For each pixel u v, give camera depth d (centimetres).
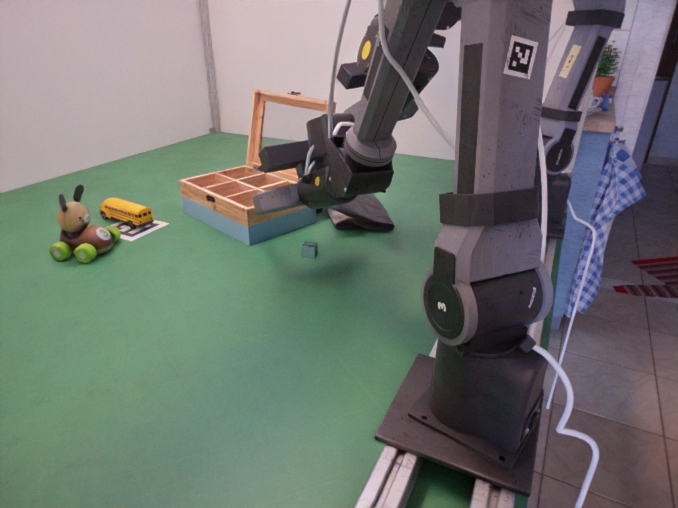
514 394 36.3
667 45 410.5
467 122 32.4
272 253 80.7
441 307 36.4
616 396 168.2
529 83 30.8
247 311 64.5
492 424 38.6
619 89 202.5
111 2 122.9
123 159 134.6
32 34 107.1
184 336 59.3
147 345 57.6
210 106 164.1
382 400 49.5
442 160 136.1
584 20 72.8
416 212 98.6
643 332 203.3
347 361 55.1
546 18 29.8
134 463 42.2
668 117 430.0
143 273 74.0
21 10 104.0
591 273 197.1
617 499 131.7
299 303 66.4
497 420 38.2
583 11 72.8
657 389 171.9
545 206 43.8
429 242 85.2
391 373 53.3
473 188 33.0
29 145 111.5
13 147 108.3
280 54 146.9
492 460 38.2
